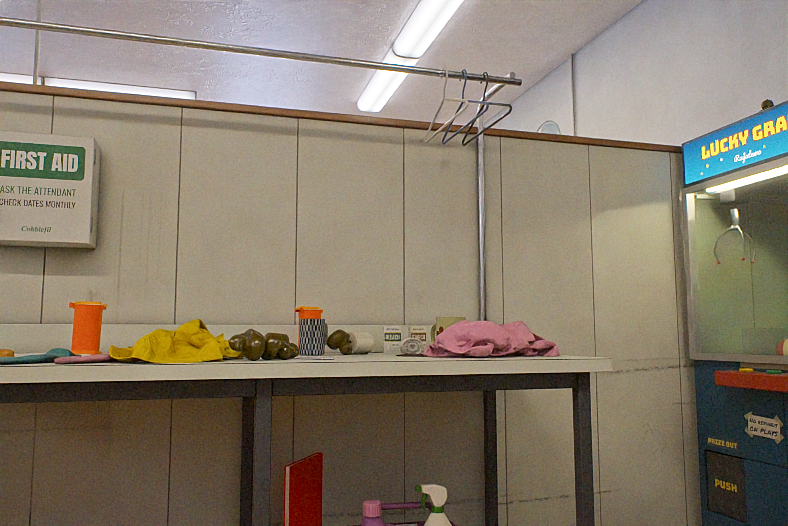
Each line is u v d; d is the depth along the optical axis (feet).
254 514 4.959
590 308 8.580
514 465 8.052
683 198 8.977
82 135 7.036
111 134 7.120
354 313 7.680
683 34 12.310
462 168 8.265
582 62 15.692
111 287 6.962
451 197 8.182
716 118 11.439
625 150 8.989
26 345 6.615
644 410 8.653
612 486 8.404
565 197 8.645
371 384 5.335
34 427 6.627
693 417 8.857
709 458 8.492
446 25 14.607
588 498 5.758
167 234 7.178
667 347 8.854
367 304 7.735
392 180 7.983
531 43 15.513
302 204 7.638
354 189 7.835
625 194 8.916
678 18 12.457
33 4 13.662
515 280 8.314
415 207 8.032
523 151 8.538
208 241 7.294
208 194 7.346
